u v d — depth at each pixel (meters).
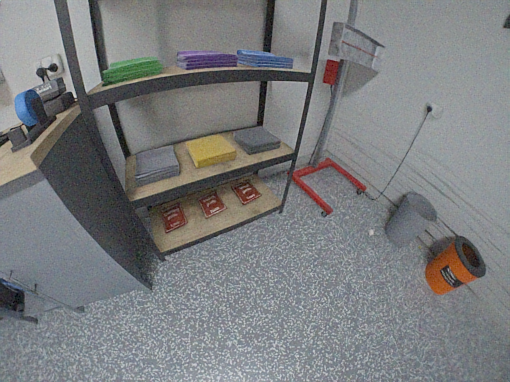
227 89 0.960
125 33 0.515
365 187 1.428
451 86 0.633
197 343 0.650
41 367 0.319
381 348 0.586
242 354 0.629
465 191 0.720
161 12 0.533
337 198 1.459
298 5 0.765
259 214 1.178
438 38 0.568
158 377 0.489
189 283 0.883
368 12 0.880
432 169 0.936
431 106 0.794
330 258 1.039
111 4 0.399
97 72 0.551
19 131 0.200
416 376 0.416
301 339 0.685
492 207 0.548
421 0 0.523
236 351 0.639
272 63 0.649
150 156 0.778
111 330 0.600
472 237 0.687
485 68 0.406
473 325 0.499
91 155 0.614
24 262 0.300
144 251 0.990
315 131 1.605
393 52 0.893
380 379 0.462
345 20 0.949
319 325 0.734
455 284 0.619
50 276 0.391
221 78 0.527
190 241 0.990
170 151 0.816
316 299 0.845
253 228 1.198
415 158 1.046
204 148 0.850
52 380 0.303
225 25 0.709
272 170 1.615
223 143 0.895
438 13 0.485
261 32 0.813
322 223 1.252
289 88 1.161
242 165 0.844
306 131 1.540
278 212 1.315
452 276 0.638
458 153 0.725
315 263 1.015
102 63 0.527
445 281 0.684
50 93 0.350
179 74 0.454
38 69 0.344
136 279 0.671
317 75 1.196
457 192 0.778
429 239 1.024
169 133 0.949
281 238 1.148
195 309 0.780
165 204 1.182
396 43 0.837
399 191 1.243
